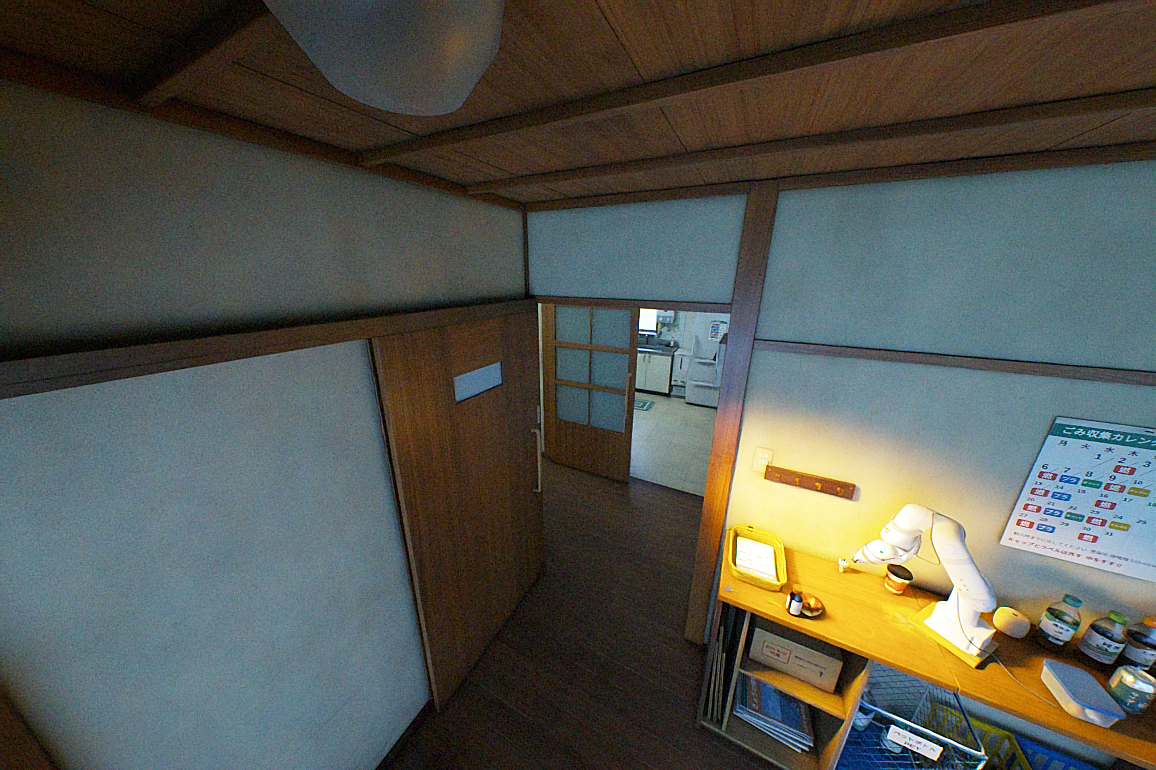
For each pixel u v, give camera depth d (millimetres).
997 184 1125
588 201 1726
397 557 1504
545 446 4262
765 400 1620
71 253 686
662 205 1602
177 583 893
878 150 1047
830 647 1469
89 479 746
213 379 898
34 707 725
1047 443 1225
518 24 522
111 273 732
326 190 1063
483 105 783
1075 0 442
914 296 1288
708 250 1563
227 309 902
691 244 1589
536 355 2235
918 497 1446
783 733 1667
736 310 1561
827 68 572
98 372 691
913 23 508
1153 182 991
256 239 933
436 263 1462
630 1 479
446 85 316
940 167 1153
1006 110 779
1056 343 1157
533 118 806
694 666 2040
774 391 1592
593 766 1626
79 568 751
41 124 639
